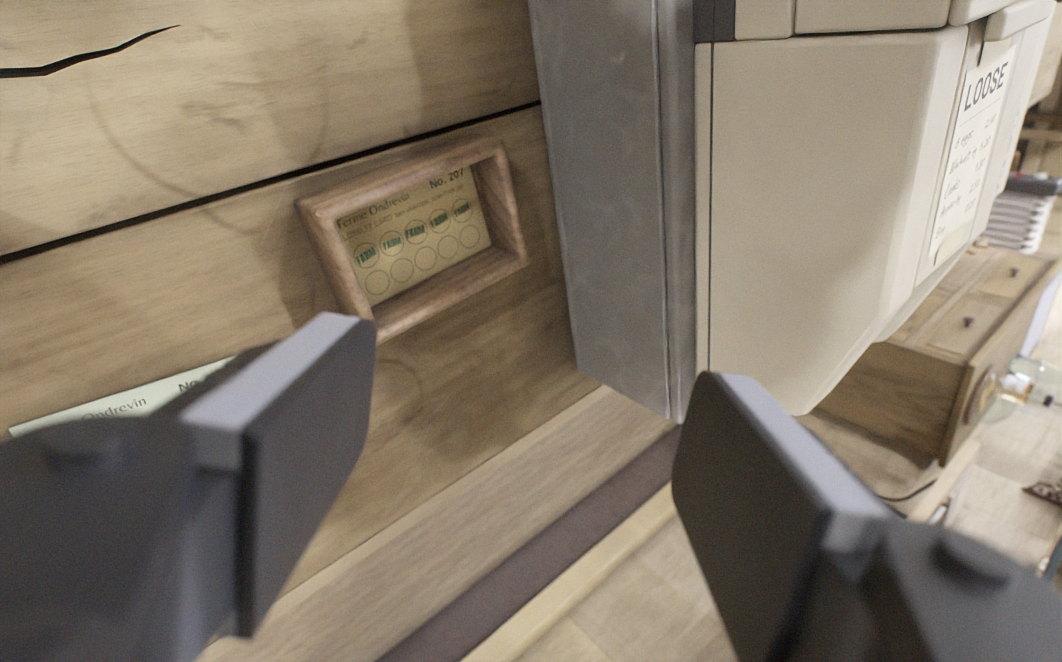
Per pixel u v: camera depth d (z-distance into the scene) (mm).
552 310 405
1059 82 3583
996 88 237
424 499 385
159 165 232
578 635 1727
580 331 403
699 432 81
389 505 367
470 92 310
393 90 283
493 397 396
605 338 383
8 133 201
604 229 336
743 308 298
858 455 2177
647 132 280
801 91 228
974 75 216
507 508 1881
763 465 61
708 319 320
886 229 225
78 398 240
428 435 369
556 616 1761
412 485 374
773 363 298
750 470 63
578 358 421
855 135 219
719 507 70
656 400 369
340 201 254
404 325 293
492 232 340
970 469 1703
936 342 1932
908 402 2019
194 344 262
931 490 1611
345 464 77
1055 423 2181
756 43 234
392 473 360
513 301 379
